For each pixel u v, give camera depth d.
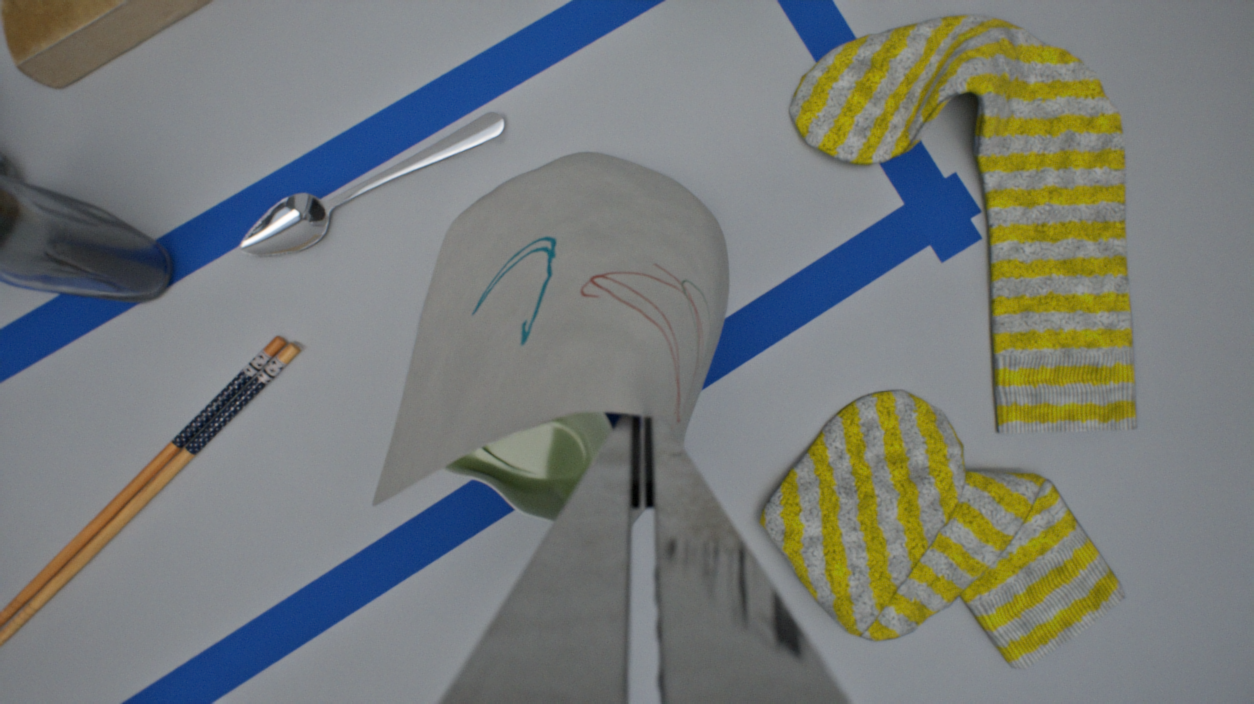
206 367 0.394
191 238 0.396
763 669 0.094
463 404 0.254
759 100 0.397
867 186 0.395
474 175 0.397
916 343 0.392
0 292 0.396
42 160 0.399
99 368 0.394
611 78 0.398
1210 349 0.390
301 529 0.391
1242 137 0.394
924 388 0.391
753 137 0.396
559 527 0.129
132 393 0.394
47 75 0.385
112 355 0.395
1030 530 0.380
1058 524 0.379
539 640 0.100
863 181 0.395
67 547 0.384
